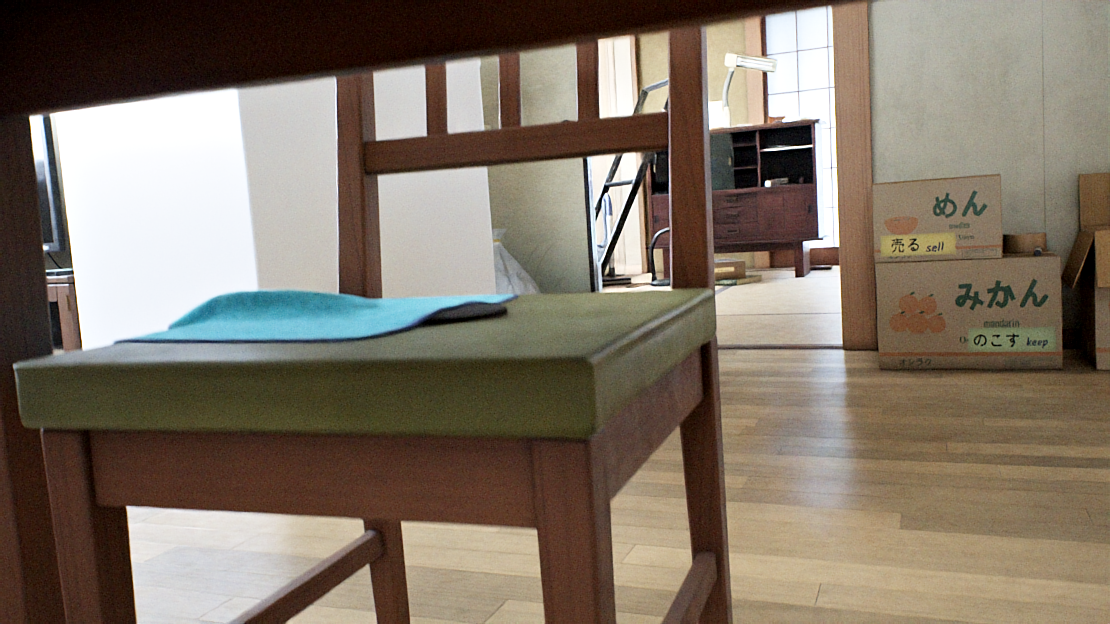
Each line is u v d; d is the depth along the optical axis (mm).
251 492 578
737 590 1210
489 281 2298
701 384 815
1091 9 2649
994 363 2526
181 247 1870
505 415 492
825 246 6525
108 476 617
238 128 1724
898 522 1421
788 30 6464
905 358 2606
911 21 2824
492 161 898
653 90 6378
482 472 521
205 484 590
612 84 6923
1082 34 2663
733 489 1627
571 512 496
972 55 2773
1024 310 2485
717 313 4183
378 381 515
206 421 560
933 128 2833
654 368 599
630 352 551
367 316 716
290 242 1805
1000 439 1842
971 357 2545
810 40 6417
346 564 911
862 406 2194
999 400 2169
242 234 1754
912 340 2594
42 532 694
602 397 492
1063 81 2693
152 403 571
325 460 557
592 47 867
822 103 6431
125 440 608
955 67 2793
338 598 1272
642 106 6460
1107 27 2639
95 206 2034
